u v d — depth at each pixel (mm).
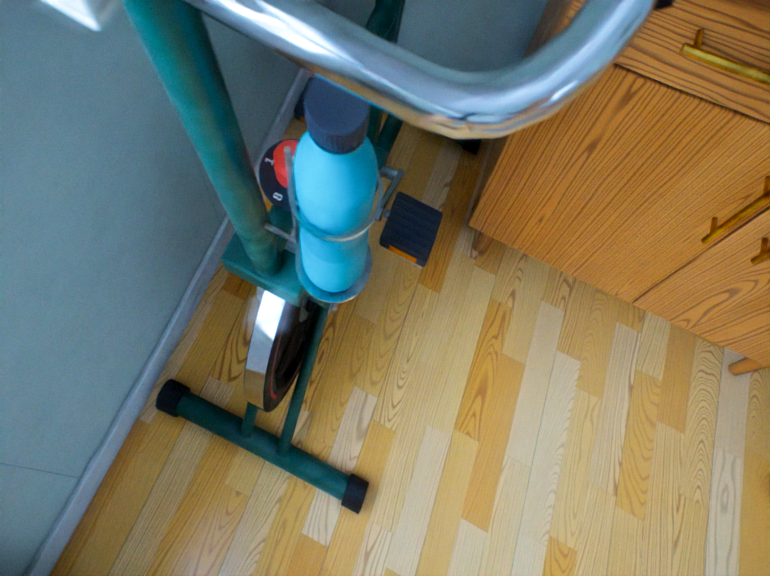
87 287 827
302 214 418
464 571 1107
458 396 1227
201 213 1108
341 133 331
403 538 1113
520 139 918
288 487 1118
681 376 1311
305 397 1184
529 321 1313
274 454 1087
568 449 1218
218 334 1209
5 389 744
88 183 750
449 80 226
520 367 1269
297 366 1056
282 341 878
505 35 1290
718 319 1088
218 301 1235
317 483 1084
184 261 1108
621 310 1352
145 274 975
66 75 656
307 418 1169
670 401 1286
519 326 1305
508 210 1081
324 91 339
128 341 1002
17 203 650
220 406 1157
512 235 1142
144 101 807
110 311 909
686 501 1213
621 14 209
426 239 896
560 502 1177
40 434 854
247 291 1251
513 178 1000
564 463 1206
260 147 1306
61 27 629
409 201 916
